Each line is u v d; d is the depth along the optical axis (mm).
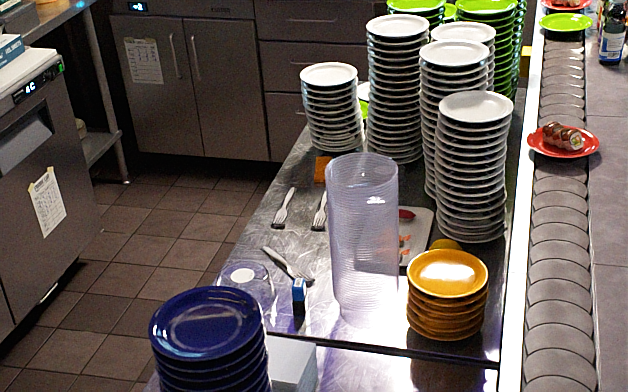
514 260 1464
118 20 3545
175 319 1090
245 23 3398
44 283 2930
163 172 3968
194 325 1077
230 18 3438
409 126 2028
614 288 1384
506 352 1264
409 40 1907
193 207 3672
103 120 4515
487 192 1699
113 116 3705
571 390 1198
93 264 3339
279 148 3719
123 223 3593
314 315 1614
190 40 3507
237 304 1106
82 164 3100
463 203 1707
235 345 1023
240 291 1115
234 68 3526
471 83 1841
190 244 3419
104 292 3174
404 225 1863
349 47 3365
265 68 3516
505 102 1671
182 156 3983
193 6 3448
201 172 3947
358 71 3412
